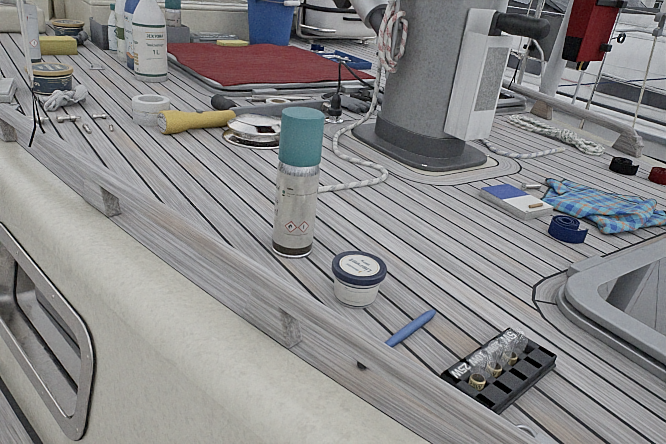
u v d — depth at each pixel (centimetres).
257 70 162.4
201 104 133.7
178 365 55.7
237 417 50.7
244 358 54.1
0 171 87.7
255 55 182.9
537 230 88.9
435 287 69.7
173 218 65.2
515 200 95.4
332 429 47.3
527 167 117.8
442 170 109.2
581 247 85.0
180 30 189.9
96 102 125.5
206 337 56.3
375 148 117.3
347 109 145.0
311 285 66.9
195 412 54.6
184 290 63.3
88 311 67.1
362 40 256.5
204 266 68.1
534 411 51.7
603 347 62.1
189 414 55.3
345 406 49.8
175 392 56.4
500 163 118.2
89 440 70.2
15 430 82.1
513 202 94.4
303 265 71.0
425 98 109.6
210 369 53.5
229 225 78.6
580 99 427.6
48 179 86.0
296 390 50.9
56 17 226.5
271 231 78.4
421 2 104.9
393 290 68.0
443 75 106.2
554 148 133.4
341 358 55.5
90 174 76.2
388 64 111.6
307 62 182.9
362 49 241.5
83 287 67.4
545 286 73.0
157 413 59.0
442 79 106.6
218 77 147.9
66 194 82.0
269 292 54.9
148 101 118.2
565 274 76.6
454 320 63.7
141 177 90.4
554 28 273.3
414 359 56.6
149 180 89.7
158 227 75.8
